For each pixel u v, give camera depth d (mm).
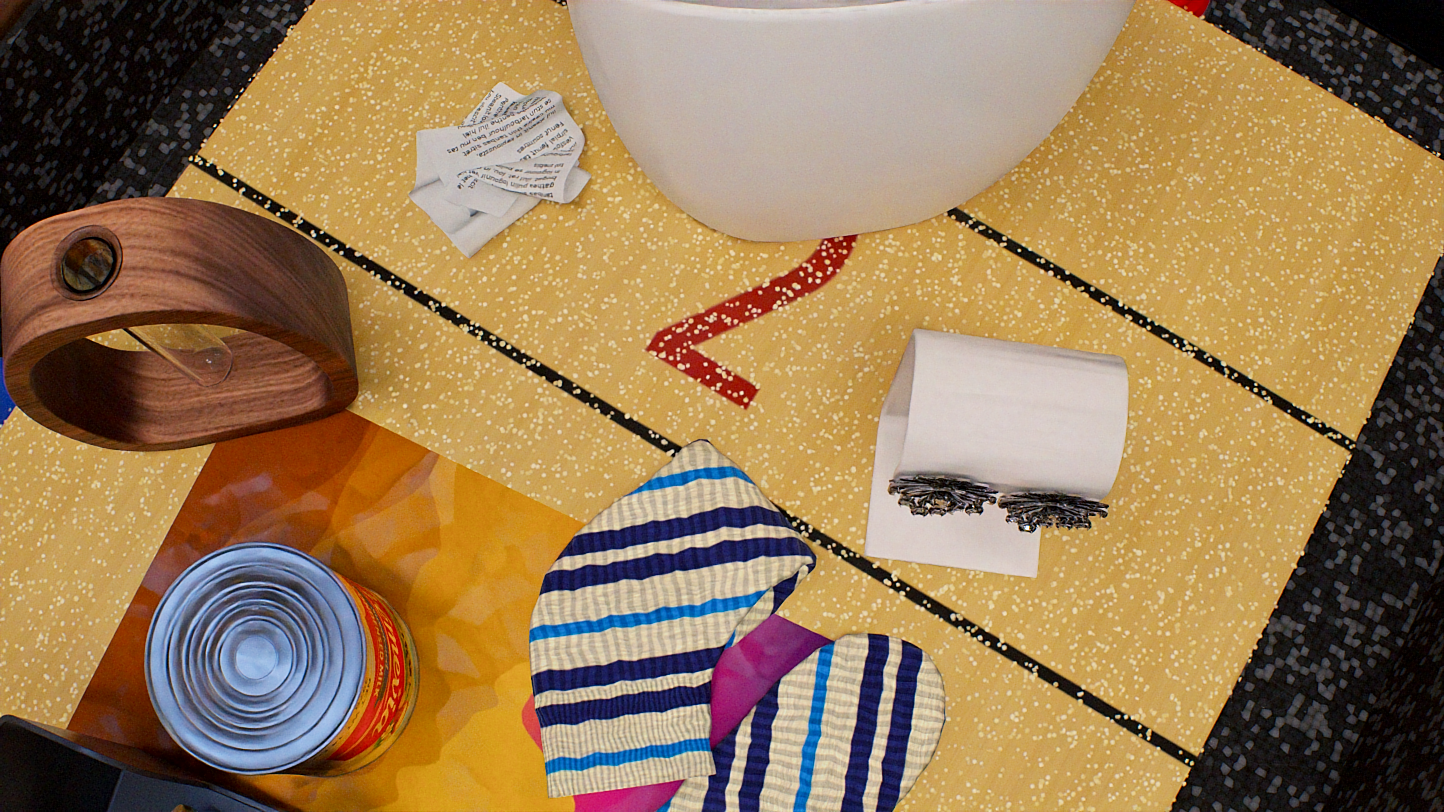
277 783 553
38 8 603
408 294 606
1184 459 581
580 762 549
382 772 554
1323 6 736
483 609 570
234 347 587
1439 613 624
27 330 450
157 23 690
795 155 489
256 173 622
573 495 582
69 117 667
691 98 455
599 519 572
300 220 616
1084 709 556
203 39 735
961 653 563
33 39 611
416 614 570
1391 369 683
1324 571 657
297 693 476
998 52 441
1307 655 647
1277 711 641
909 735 550
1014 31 433
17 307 456
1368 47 729
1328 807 623
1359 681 644
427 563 575
